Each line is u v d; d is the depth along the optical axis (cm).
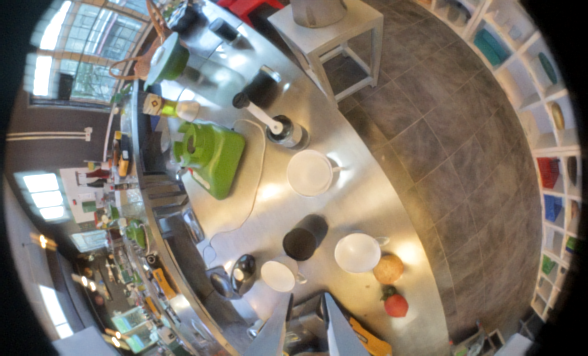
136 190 90.5
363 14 37.3
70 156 99.5
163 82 67.7
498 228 56.5
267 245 42.8
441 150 81.0
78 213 174.0
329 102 34.0
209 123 37.5
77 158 117.0
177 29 54.2
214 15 50.1
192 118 51.7
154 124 155.5
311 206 37.3
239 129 44.1
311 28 46.1
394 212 30.1
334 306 7.6
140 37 85.1
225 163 38.9
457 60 61.6
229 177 42.0
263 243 43.3
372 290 32.2
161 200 170.8
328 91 81.4
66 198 120.8
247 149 43.3
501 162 55.1
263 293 45.2
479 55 46.3
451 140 76.7
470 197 71.8
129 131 101.4
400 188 95.3
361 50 95.4
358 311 33.5
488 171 62.8
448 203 80.4
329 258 36.2
